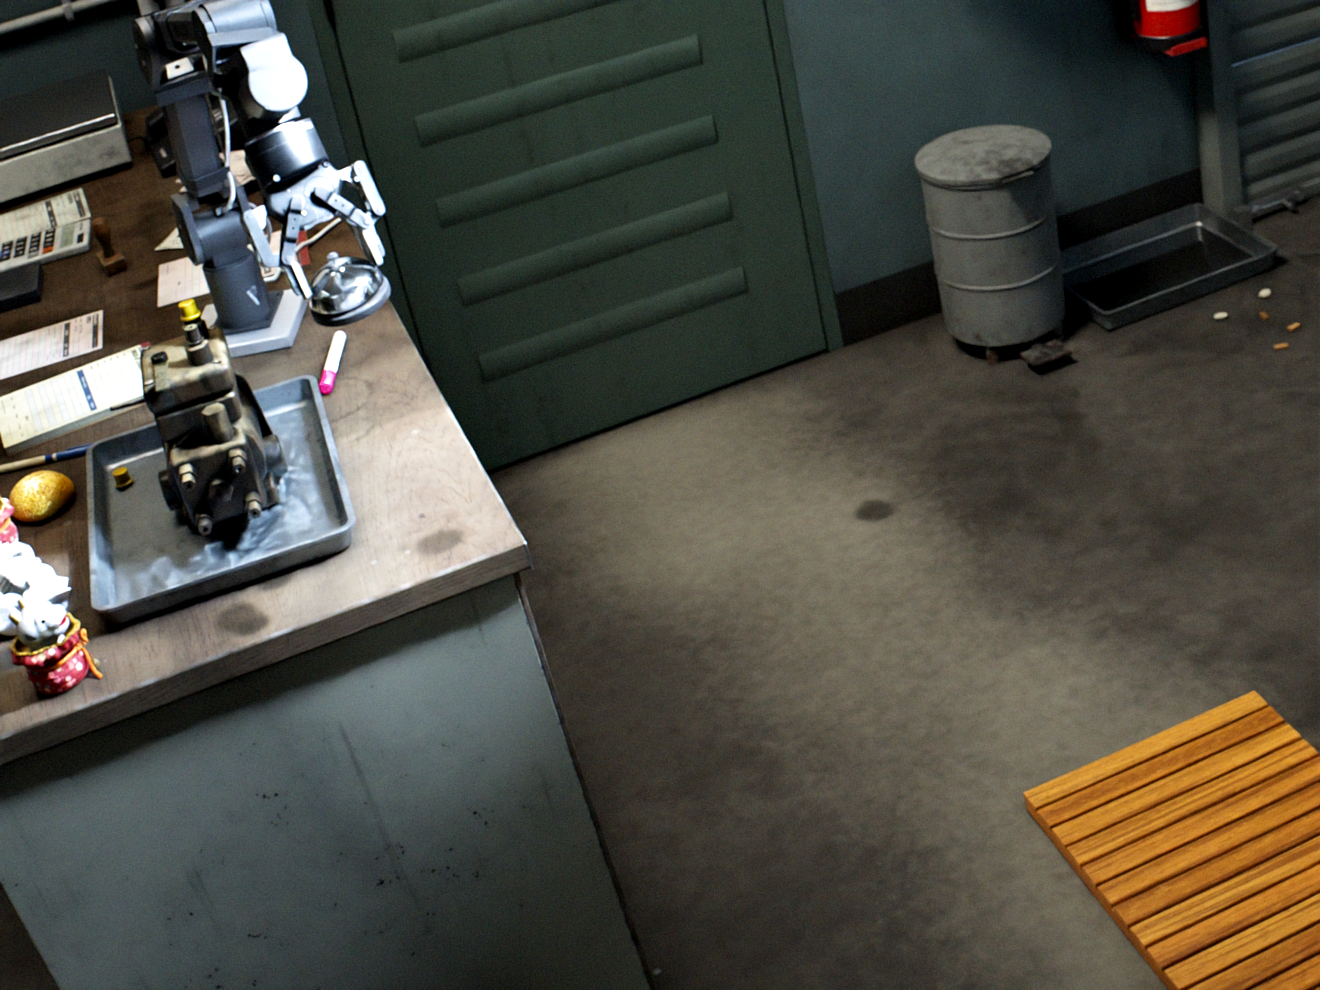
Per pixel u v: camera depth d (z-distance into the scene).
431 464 1.895
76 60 2.999
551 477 3.667
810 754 2.863
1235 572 3.198
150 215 2.601
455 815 1.818
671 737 2.923
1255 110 4.351
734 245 3.829
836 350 4.041
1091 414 3.709
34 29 2.942
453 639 1.755
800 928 2.529
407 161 3.395
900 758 2.839
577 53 3.509
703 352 3.871
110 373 2.123
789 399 3.868
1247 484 3.437
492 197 3.506
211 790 1.661
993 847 2.648
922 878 2.602
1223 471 3.483
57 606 1.566
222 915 1.706
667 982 2.450
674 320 3.810
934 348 4.010
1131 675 2.974
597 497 3.587
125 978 1.667
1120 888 2.506
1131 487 3.463
